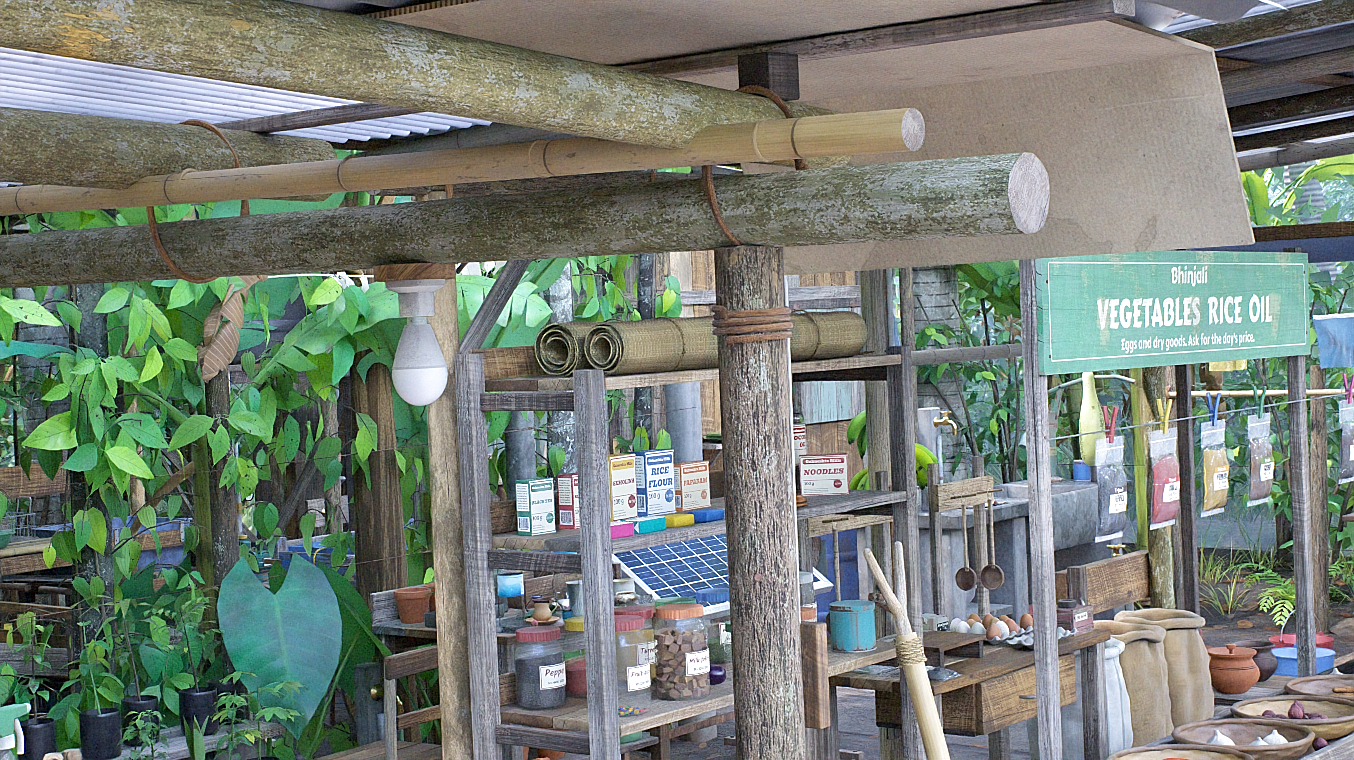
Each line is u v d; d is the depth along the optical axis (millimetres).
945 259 2418
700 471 4984
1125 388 14172
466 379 4492
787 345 1989
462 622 4604
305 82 1517
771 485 1947
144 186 2368
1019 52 2104
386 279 2219
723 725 8899
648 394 8519
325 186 2178
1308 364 11780
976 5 1860
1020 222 1765
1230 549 12447
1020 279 3637
